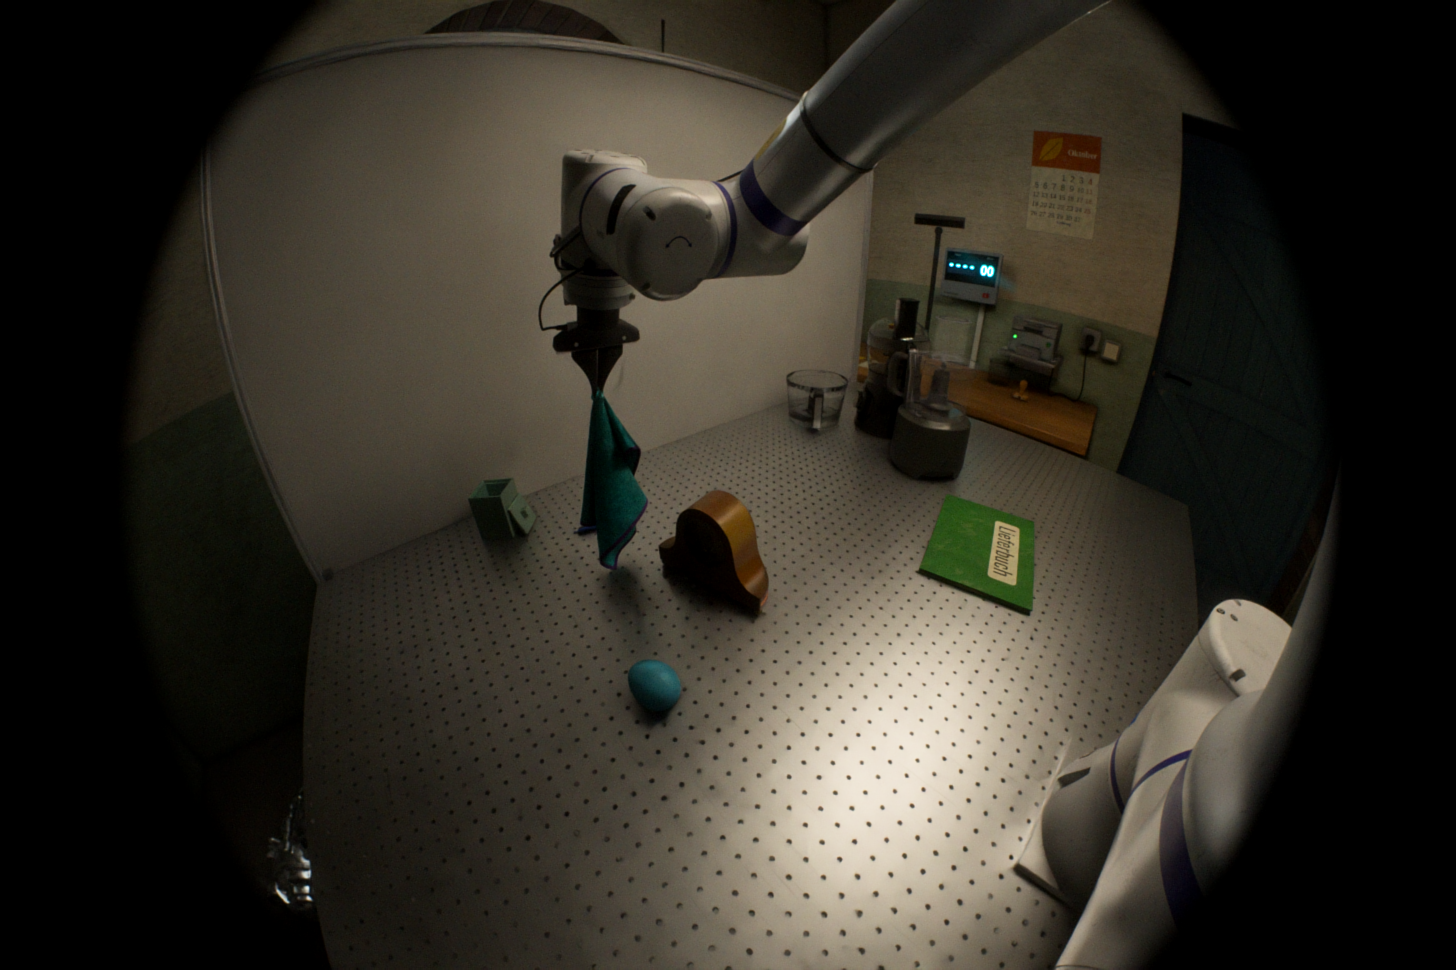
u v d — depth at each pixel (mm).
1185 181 997
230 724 903
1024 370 1690
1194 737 170
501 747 450
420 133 544
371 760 402
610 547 668
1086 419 1328
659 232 328
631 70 732
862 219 1404
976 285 1662
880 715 491
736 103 921
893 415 1170
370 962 203
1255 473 1104
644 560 764
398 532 783
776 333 1330
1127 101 905
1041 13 143
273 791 859
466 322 744
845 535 817
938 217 1171
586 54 660
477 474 868
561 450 990
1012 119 1300
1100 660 510
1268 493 1057
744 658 577
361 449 682
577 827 379
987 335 1773
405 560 752
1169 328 1305
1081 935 128
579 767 438
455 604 657
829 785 420
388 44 413
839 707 505
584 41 630
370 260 580
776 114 1008
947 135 1542
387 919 250
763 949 282
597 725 487
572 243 432
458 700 501
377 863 298
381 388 674
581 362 556
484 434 850
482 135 618
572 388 952
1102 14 770
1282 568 996
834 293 1448
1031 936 244
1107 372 1400
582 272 446
